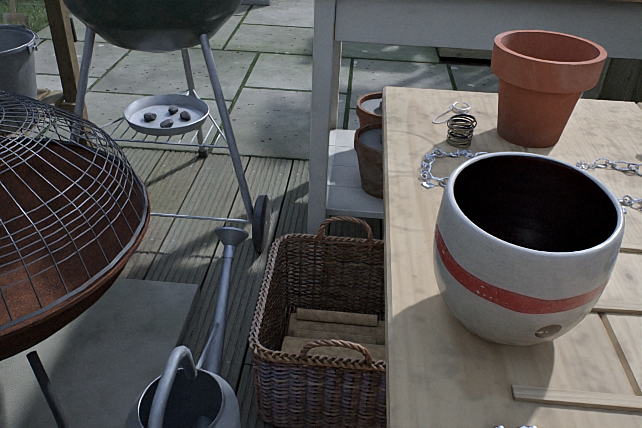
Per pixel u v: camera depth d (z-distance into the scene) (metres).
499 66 0.499
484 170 0.331
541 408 0.291
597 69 0.479
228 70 2.674
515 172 0.335
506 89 0.511
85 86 1.443
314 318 1.260
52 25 1.713
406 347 0.321
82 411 1.097
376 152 1.385
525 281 0.272
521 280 0.272
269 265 1.211
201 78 2.582
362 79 2.638
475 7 1.121
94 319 1.296
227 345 1.294
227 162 1.972
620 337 0.333
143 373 1.176
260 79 2.597
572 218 0.332
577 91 0.481
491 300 0.286
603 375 0.310
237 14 3.424
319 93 1.232
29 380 1.152
